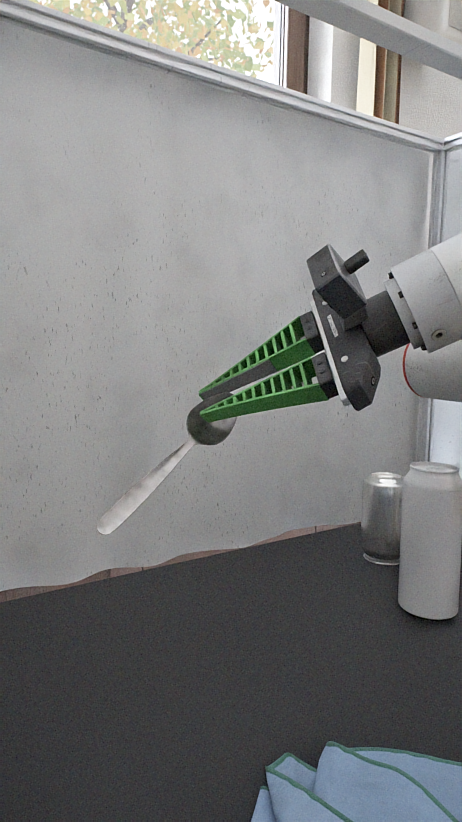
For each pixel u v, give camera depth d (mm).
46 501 690
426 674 525
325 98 1545
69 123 667
